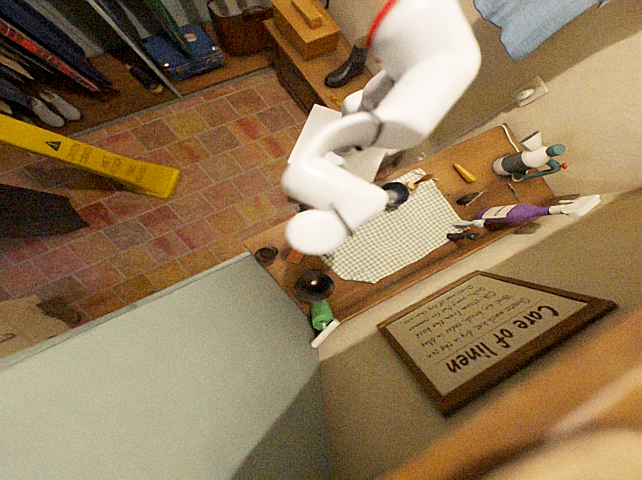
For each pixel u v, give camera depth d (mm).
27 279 1306
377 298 665
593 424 85
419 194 740
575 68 578
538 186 813
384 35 207
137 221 1396
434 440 269
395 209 727
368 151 855
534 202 811
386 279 724
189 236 1441
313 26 985
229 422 205
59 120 1246
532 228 708
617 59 515
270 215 1520
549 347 309
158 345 199
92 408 134
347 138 241
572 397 92
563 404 91
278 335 421
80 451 118
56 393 126
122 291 1383
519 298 427
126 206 1385
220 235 1471
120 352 169
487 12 497
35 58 998
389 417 322
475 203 774
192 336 240
